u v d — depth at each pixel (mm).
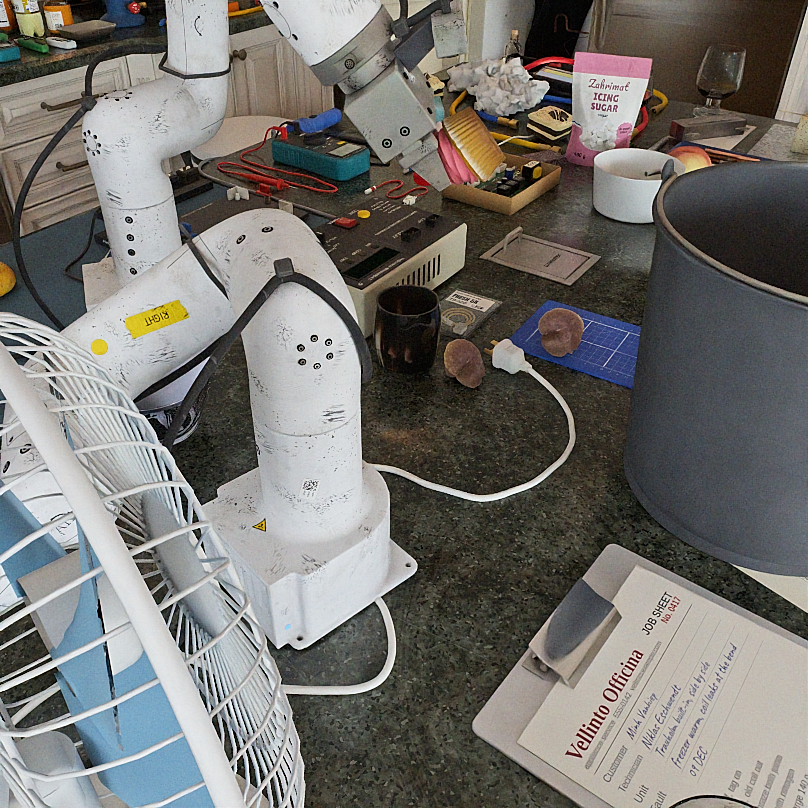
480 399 878
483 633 629
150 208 855
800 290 786
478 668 604
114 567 202
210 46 842
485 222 1253
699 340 600
